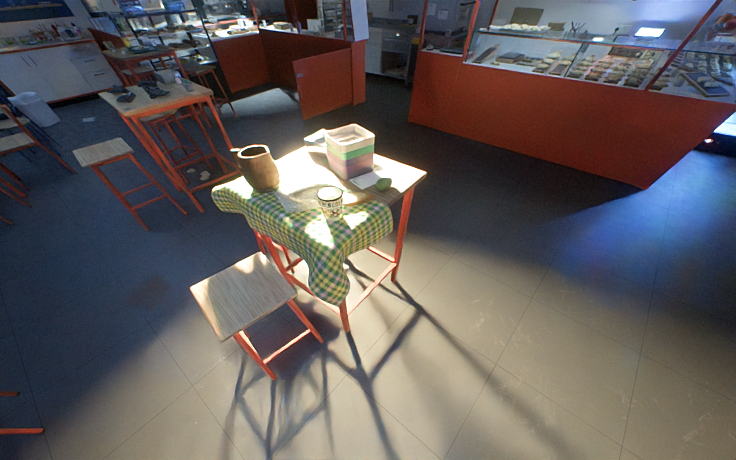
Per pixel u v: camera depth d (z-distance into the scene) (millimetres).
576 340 1591
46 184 2885
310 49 4117
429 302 1789
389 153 3211
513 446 1250
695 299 1766
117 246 2212
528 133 2941
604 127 2501
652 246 2097
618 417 1320
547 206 2462
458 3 3711
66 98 4517
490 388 1421
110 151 1905
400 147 3311
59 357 1581
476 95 3030
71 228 2379
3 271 2049
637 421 1307
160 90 1881
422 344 1593
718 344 1559
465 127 3350
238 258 2094
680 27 2993
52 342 1646
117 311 1788
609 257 2028
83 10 4473
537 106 2729
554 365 1496
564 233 2215
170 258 2108
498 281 1896
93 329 1701
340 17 5062
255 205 990
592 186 2665
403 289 1865
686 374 1450
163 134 3709
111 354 1587
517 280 1898
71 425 1342
